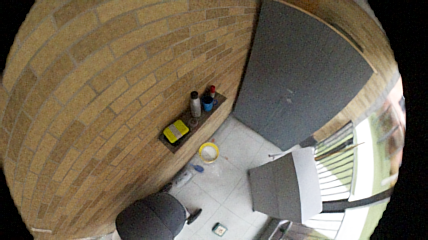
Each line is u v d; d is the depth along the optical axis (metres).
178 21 0.389
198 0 0.368
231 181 1.639
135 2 0.217
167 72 0.534
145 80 0.461
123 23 0.243
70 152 0.285
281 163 0.881
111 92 0.359
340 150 0.946
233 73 1.217
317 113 0.939
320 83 0.741
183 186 1.619
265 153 1.835
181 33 0.445
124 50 0.309
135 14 0.250
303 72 0.825
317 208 0.482
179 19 0.385
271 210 0.909
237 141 1.973
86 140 0.344
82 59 0.207
